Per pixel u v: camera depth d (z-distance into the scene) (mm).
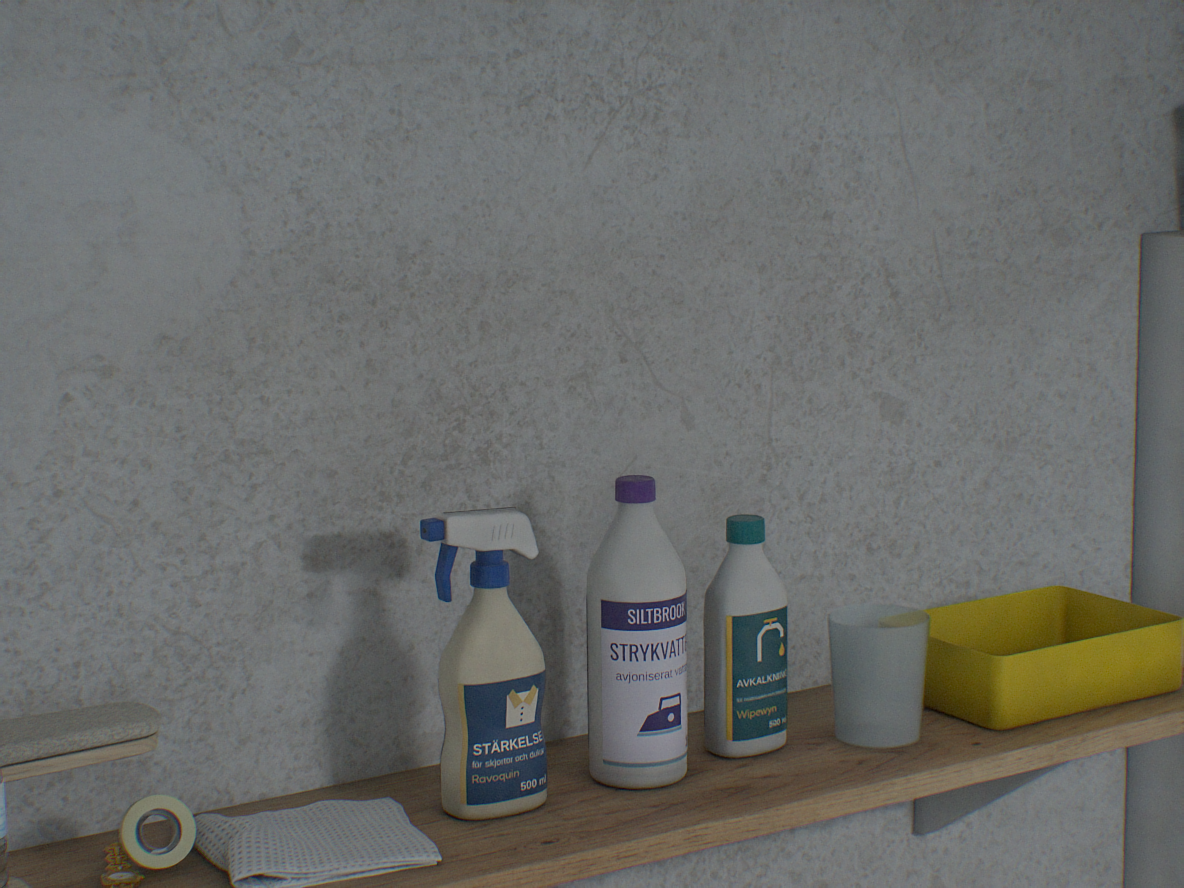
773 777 1968
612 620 1916
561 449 2045
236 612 1895
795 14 2118
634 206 2051
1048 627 2334
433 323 1958
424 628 1994
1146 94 2371
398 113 1913
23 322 1765
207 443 1861
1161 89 2382
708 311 2111
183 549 1862
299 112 1864
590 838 1825
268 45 1842
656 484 2106
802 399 2184
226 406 1865
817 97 2144
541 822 1864
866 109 2177
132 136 1791
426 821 1870
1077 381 2374
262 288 1868
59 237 1771
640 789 1942
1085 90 2325
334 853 1773
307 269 1887
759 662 2011
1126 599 2457
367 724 1977
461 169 1952
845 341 2202
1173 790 2437
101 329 1799
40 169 1755
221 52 1821
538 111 1985
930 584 2303
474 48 1943
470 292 1973
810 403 2189
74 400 1795
